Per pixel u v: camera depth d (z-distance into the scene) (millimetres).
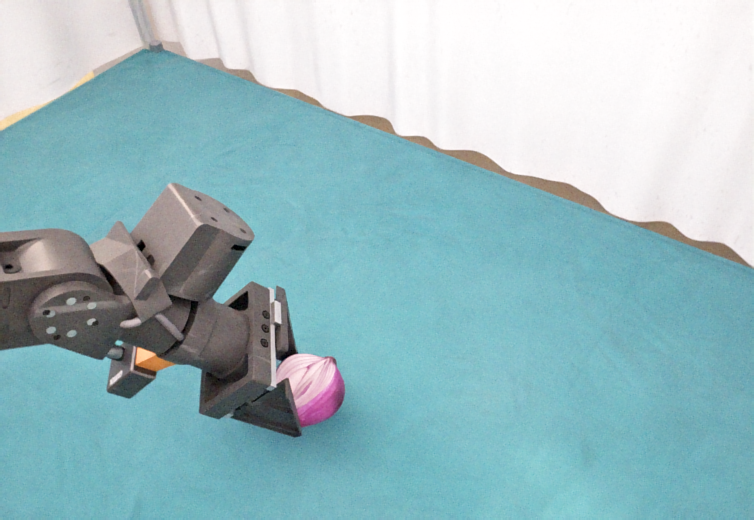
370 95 1072
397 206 942
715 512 627
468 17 864
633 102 800
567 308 804
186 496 656
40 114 1135
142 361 521
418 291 831
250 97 1150
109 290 423
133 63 1243
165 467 678
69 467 681
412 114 1028
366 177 989
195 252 447
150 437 702
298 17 1038
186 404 729
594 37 794
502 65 884
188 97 1156
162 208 461
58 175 1017
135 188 989
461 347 769
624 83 802
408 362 757
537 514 632
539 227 903
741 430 685
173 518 641
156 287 439
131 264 432
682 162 825
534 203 937
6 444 702
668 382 728
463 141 1017
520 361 753
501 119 942
